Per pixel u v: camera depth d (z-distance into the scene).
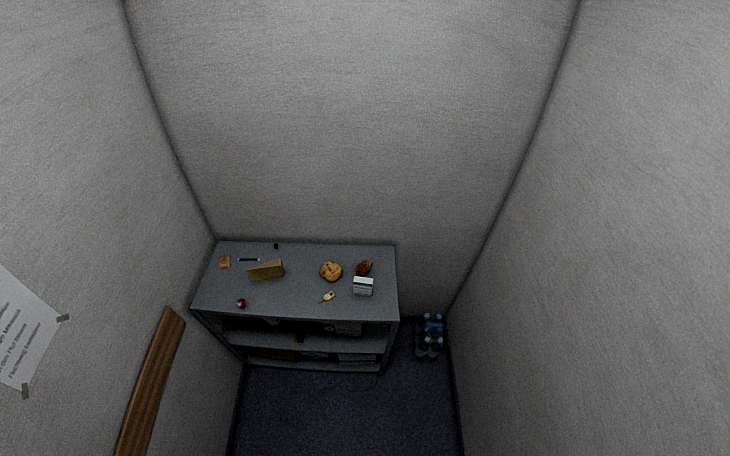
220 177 1.047
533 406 0.784
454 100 0.816
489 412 1.092
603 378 0.515
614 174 0.532
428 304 1.794
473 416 1.253
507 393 0.970
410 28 0.661
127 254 0.724
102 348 0.589
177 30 0.626
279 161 0.998
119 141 0.658
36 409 0.343
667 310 0.374
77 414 0.453
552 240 0.793
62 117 0.447
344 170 1.030
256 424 1.414
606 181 0.560
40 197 0.415
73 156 0.500
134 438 0.620
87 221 0.564
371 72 0.761
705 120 0.283
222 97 0.803
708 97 0.268
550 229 0.805
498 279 1.163
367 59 0.732
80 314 0.527
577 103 0.639
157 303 0.867
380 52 0.716
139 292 0.775
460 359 1.545
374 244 1.343
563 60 0.667
